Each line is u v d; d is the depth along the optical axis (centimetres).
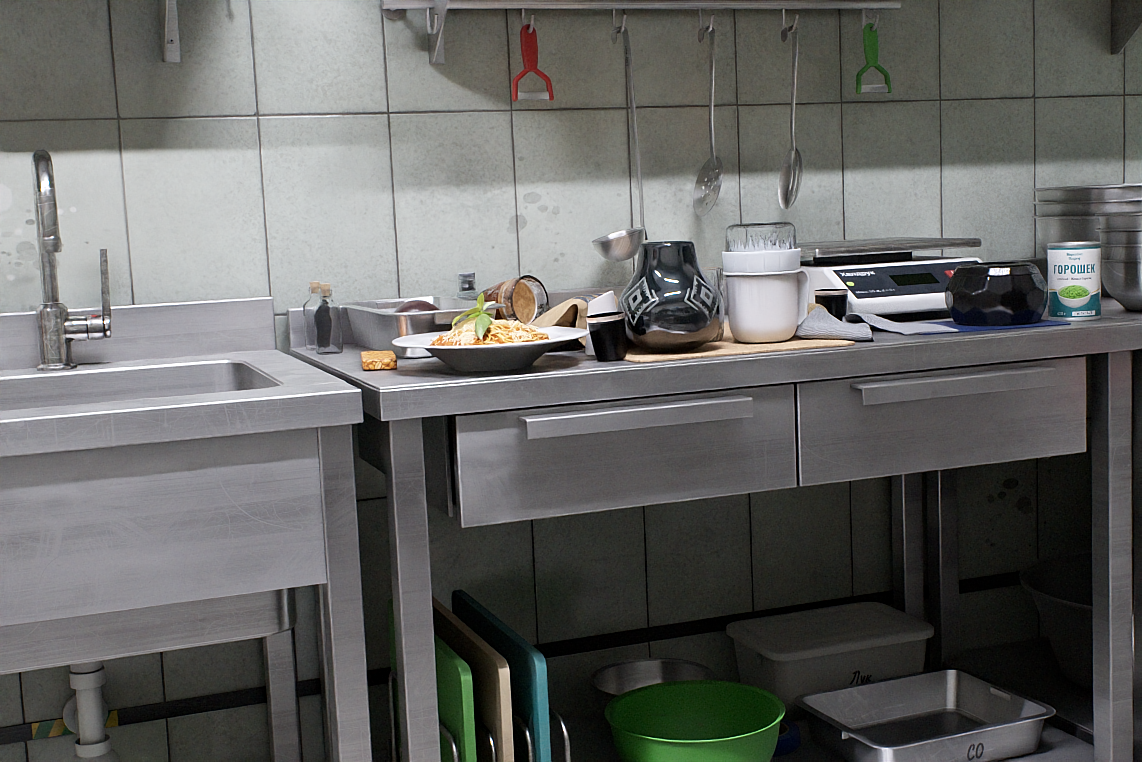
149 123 222.6
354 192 234.3
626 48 240.7
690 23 251.4
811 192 262.5
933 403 204.4
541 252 246.1
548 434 181.5
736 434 194.3
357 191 234.4
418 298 235.4
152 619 178.9
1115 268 226.2
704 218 255.8
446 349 184.0
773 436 196.3
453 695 196.2
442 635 219.2
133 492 168.8
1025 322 214.1
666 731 229.6
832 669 246.4
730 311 204.3
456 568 246.1
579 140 246.5
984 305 212.8
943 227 272.7
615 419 184.4
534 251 245.6
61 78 217.8
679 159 253.1
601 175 248.5
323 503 176.3
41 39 216.4
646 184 251.4
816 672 245.4
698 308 192.3
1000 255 277.6
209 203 226.7
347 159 233.4
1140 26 283.6
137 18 220.7
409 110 236.1
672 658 252.9
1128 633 220.3
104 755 199.5
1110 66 282.1
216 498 172.1
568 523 252.4
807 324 206.1
